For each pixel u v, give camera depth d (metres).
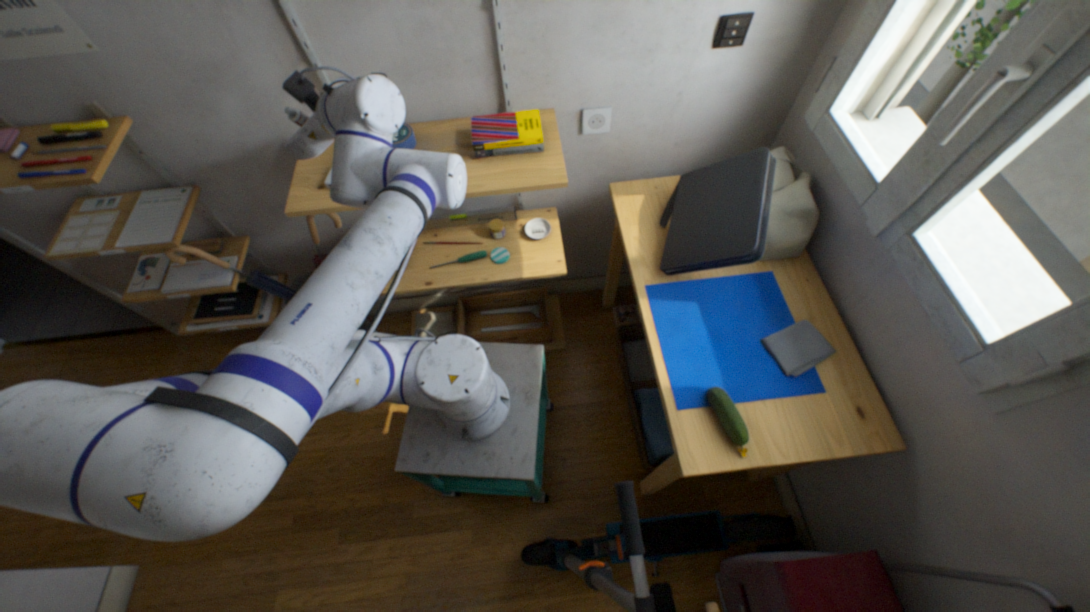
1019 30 0.669
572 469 1.693
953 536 0.930
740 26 1.070
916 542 1.029
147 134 1.161
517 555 1.557
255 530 1.632
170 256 1.296
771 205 1.171
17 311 2.168
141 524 0.365
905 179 0.884
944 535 0.951
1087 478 0.685
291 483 1.710
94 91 1.049
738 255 1.044
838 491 1.291
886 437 1.000
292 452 0.447
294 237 1.568
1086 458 0.683
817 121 1.137
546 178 1.075
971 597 0.904
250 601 1.521
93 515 0.370
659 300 1.200
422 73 1.096
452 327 1.993
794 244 1.199
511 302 1.995
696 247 1.149
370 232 0.624
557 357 1.927
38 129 1.082
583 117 1.249
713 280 1.225
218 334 2.056
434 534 1.601
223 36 0.975
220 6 0.924
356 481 1.704
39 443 0.379
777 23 1.082
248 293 1.657
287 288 1.577
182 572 1.574
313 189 1.089
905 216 0.906
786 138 1.349
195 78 1.048
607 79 1.164
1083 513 0.695
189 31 0.959
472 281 1.412
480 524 1.611
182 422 0.393
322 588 1.532
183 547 1.614
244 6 0.929
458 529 1.606
